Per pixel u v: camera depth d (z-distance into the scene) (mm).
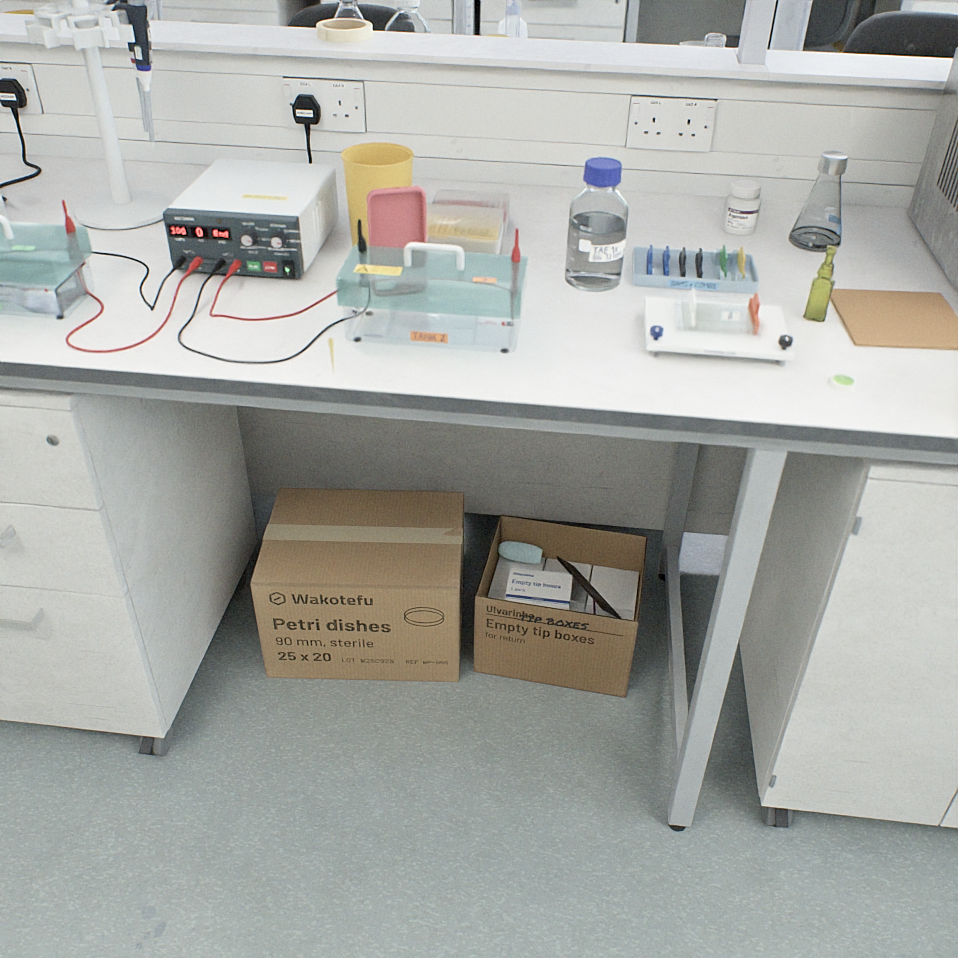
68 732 1866
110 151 1560
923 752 1529
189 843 1681
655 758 1843
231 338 1292
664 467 2098
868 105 1626
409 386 1202
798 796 1632
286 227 1379
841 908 1608
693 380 1227
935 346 1301
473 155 1757
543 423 1228
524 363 1253
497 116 1711
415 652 1930
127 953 1526
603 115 1688
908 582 1327
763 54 1616
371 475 2209
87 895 1601
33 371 1238
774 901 1615
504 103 1696
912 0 3778
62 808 1732
